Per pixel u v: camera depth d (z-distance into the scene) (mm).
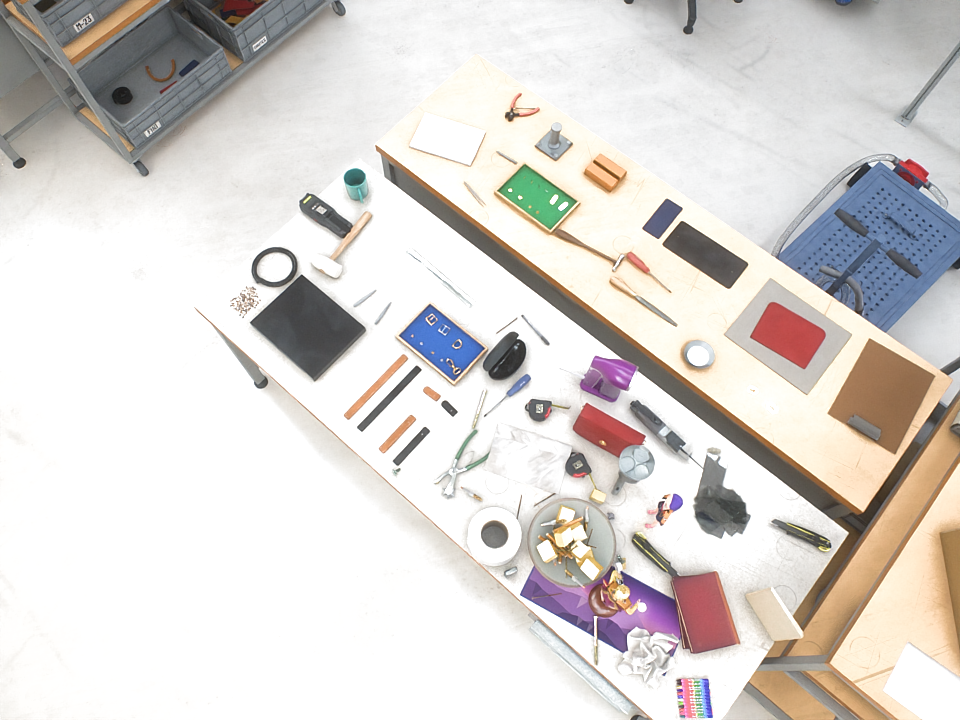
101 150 3809
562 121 2941
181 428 3274
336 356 2552
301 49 4049
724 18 4127
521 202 2798
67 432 3268
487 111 2959
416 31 4094
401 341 2584
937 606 1966
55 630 2971
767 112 3894
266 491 3173
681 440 2431
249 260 2717
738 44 4060
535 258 2719
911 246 3400
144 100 3736
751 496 2402
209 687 2895
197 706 2871
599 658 2227
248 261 2715
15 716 2859
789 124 3866
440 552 3080
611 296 2663
